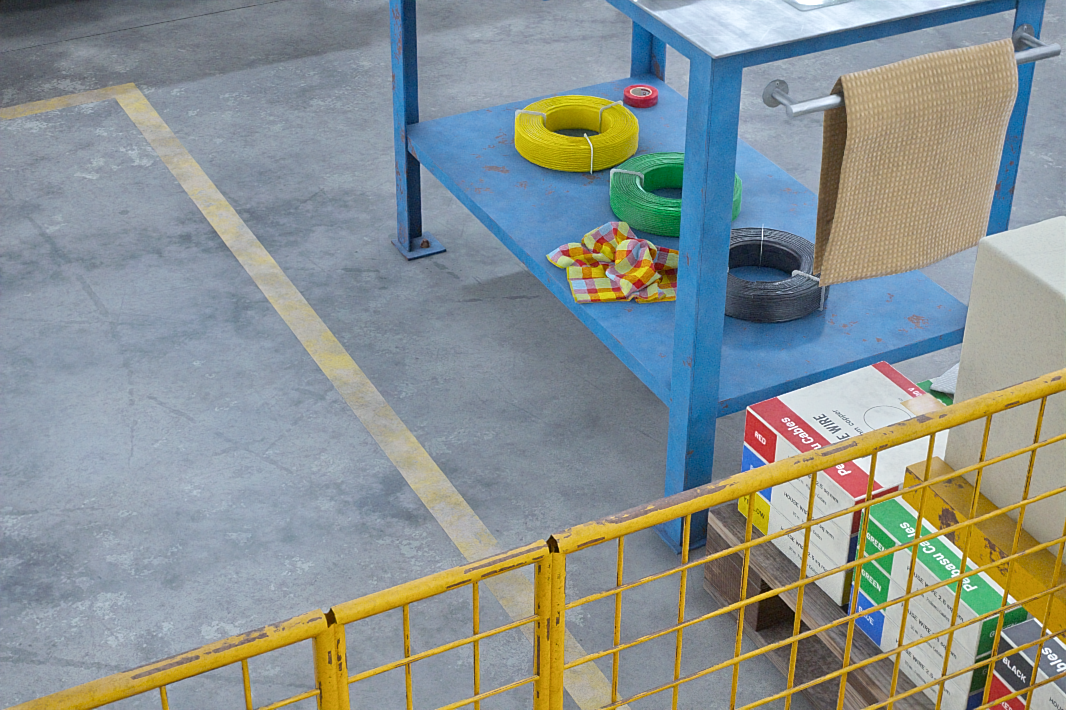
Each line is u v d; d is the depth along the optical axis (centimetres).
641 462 296.9
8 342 325.0
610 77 420.1
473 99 409.7
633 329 283.6
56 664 256.1
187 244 354.6
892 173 243.5
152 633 261.6
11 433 302.0
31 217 363.1
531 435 302.9
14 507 285.6
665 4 244.5
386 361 321.0
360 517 284.3
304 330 329.1
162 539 279.4
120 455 297.2
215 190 372.9
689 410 264.6
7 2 454.7
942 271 348.5
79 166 381.4
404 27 331.9
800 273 287.9
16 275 344.3
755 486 93.3
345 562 275.3
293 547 278.1
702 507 92.3
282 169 380.9
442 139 337.4
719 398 268.1
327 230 359.6
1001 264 125.9
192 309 334.8
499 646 260.1
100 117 400.8
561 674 93.7
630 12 251.6
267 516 284.3
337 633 84.8
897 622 233.5
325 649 85.0
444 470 294.6
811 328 284.3
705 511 276.9
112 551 276.9
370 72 421.3
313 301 337.4
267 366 319.3
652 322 285.3
